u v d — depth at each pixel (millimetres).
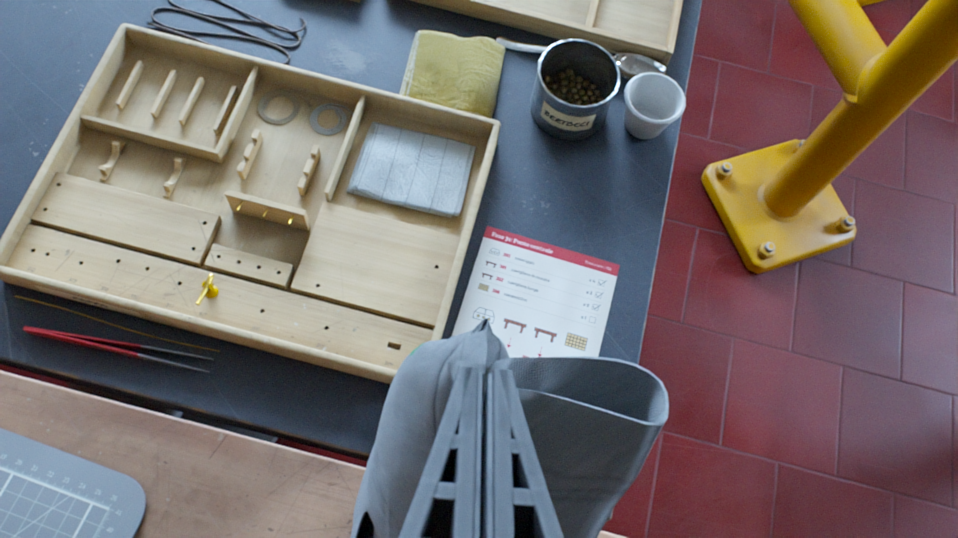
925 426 1342
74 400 467
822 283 1430
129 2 606
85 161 546
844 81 1157
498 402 149
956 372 1387
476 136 584
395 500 253
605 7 643
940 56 1007
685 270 1414
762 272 1415
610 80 586
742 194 1448
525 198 572
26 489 443
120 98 560
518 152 587
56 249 511
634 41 615
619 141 599
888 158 1552
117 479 449
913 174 1543
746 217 1430
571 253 557
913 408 1353
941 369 1386
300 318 508
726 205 1435
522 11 616
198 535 445
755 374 1349
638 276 556
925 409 1354
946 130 1593
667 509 1247
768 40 1640
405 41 616
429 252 535
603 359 180
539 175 581
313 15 617
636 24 640
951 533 1275
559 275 550
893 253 1469
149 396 492
